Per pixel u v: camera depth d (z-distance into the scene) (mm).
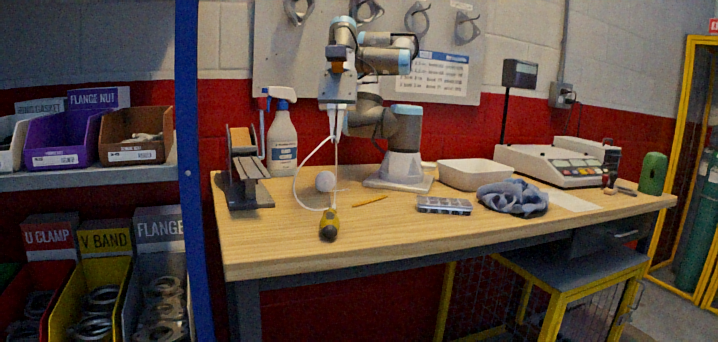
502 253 1208
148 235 1003
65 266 911
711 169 1935
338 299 1433
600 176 1170
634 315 1918
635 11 1661
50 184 541
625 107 1814
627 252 1223
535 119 1560
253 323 676
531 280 1086
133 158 599
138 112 783
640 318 1883
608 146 1296
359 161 1302
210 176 1087
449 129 1402
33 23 807
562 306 1011
